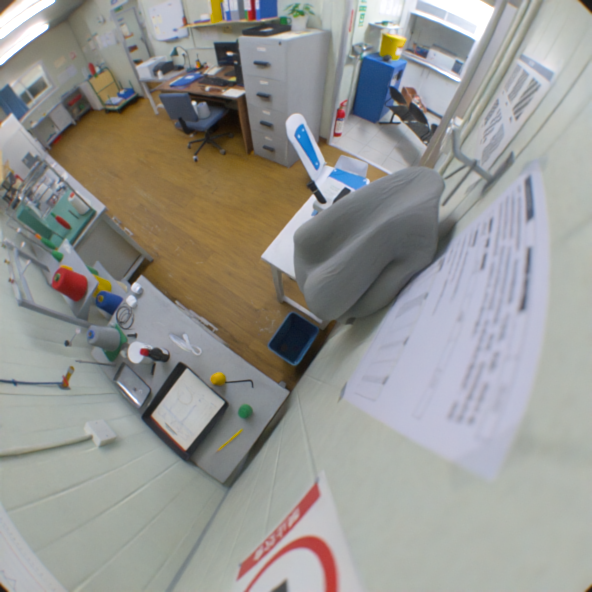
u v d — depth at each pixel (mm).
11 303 546
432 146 1655
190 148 2346
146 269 1881
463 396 92
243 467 971
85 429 492
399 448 115
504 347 81
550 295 63
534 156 100
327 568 71
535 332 64
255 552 146
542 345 59
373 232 299
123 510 344
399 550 54
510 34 160
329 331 1703
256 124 1862
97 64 2216
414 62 2138
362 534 80
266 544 146
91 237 1211
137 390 853
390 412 155
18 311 569
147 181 2205
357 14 1123
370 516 88
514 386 63
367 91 2168
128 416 766
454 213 274
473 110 434
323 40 1171
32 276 870
